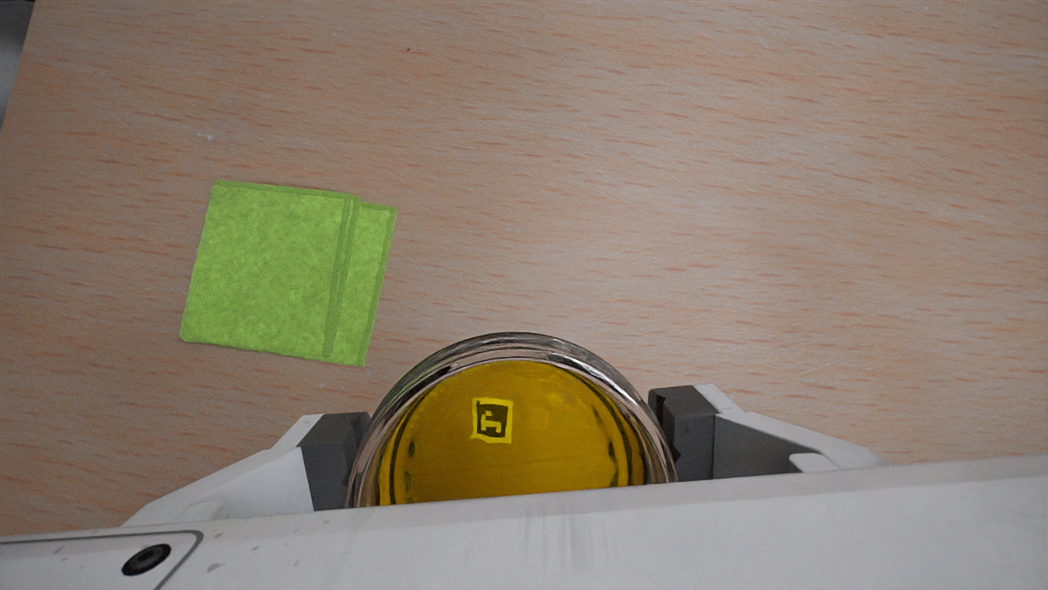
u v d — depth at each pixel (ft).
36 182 1.156
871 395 1.061
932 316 1.082
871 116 1.147
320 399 1.077
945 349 1.072
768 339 1.080
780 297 1.093
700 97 1.160
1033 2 1.180
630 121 1.154
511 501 0.180
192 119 1.172
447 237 1.123
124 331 1.104
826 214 1.117
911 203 1.117
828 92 1.157
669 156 1.141
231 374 1.088
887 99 1.152
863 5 1.186
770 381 1.068
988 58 1.162
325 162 1.152
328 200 1.106
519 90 1.169
